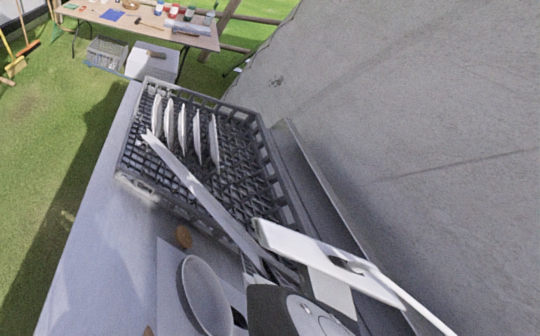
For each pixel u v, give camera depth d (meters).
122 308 0.506
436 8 0.678
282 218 0.636
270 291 0.195
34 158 1.563
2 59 2.575
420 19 0.694
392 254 0.618
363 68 0.763
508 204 0.510
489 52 0.575
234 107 0.870
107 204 0.636
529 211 0.495
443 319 0.552
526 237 0.493
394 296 0.252
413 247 0.591
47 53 2.729
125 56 2.610
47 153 1.595
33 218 1.291
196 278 0.540
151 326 0.495
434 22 0.667
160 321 0.500
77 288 0.521
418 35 0.681
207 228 0.593
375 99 0.704
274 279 0.362
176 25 2.012
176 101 0.991
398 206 0.618
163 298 0.520
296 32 1.108
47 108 1.950
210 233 0.587
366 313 0.549
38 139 1.687
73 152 1.606
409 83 0.655
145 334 0.485
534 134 0.508
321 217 0.644
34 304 1.074
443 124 0.585
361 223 0.675
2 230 1.254
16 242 1.217
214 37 1.834
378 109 0.689
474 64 0.584
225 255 0.582
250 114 0.857
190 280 0.538
